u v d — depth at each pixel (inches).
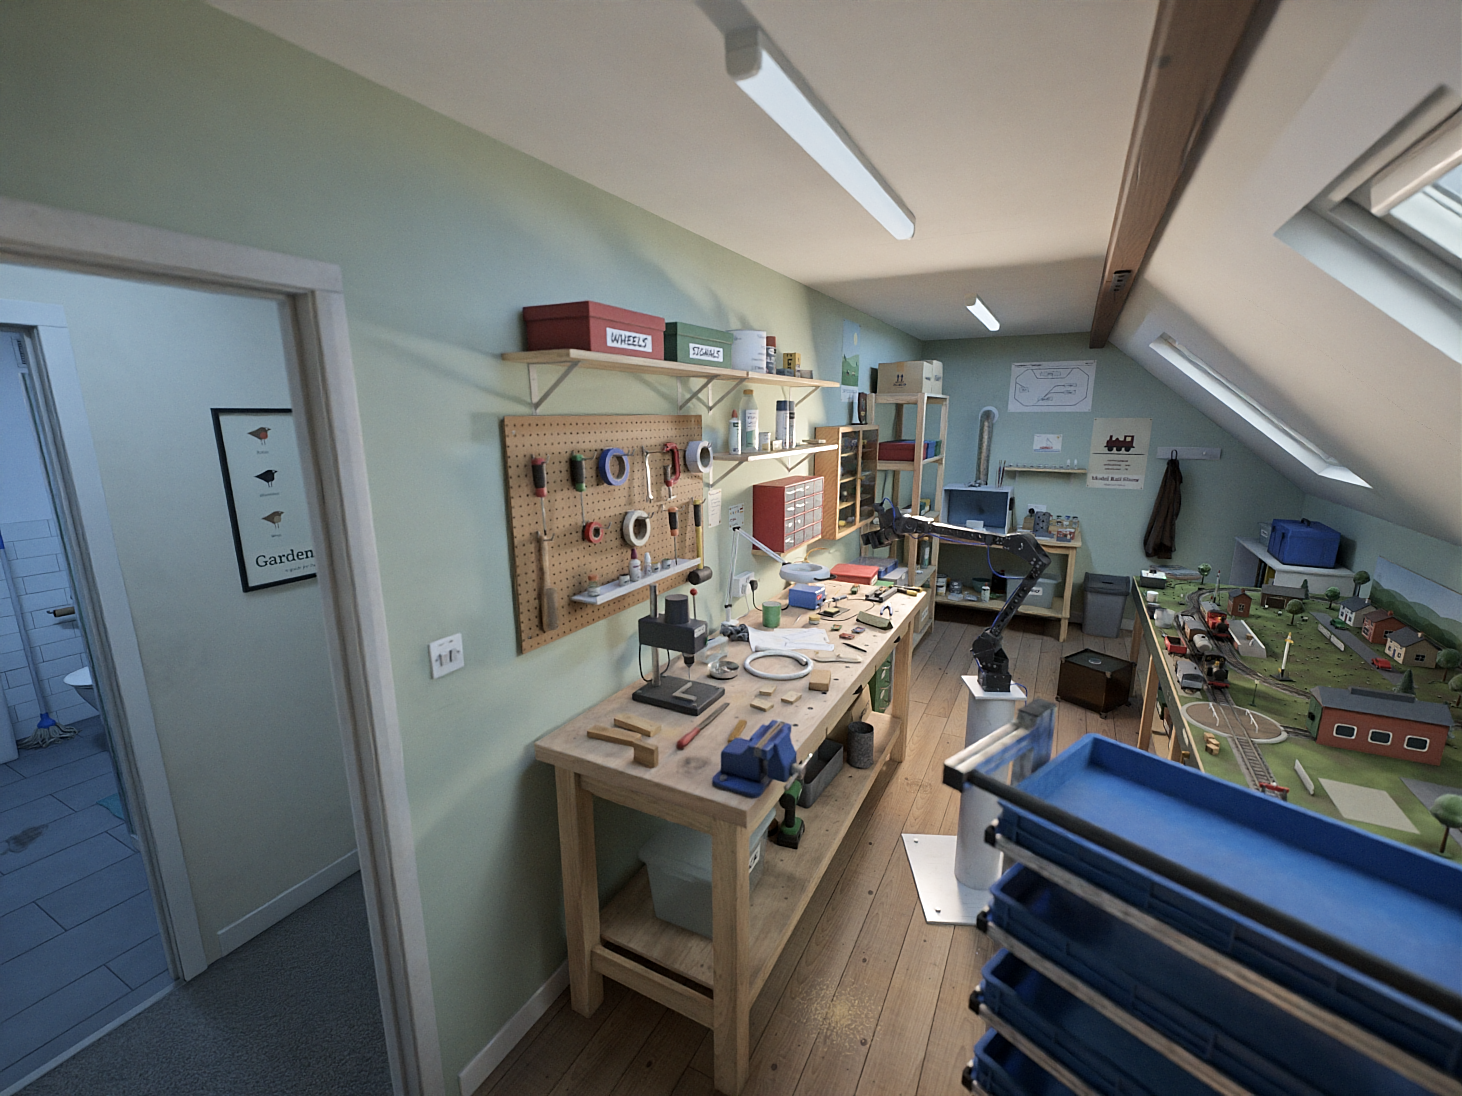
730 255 97.70
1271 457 169.34
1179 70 36.96
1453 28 28.14
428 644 56.92
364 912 91.04
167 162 37.86
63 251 34.39
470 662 61.30
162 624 74.67
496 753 65.41
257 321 80.18
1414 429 75.03
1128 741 137.79
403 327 51.93
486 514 61.25
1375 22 30.67
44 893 94.91
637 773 62.11
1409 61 31.23
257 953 84.21
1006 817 44.70
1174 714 89.38
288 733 88.37
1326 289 59.29
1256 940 34.06
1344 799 65.67
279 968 81.93
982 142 58.97
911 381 164.17
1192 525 195.26
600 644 78.80
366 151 47.97
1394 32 30.41
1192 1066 36.79
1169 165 51.18
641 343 66.35
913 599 119.70
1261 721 81.76
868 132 56.79
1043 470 205.75
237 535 80.04
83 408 66.53
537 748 67.80
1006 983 49.87
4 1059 70.59
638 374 80.22
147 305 70.68
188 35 38.15
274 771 87.24
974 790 91.66
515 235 61.05
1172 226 73.17
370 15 40.03
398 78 47.53
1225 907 32.04
